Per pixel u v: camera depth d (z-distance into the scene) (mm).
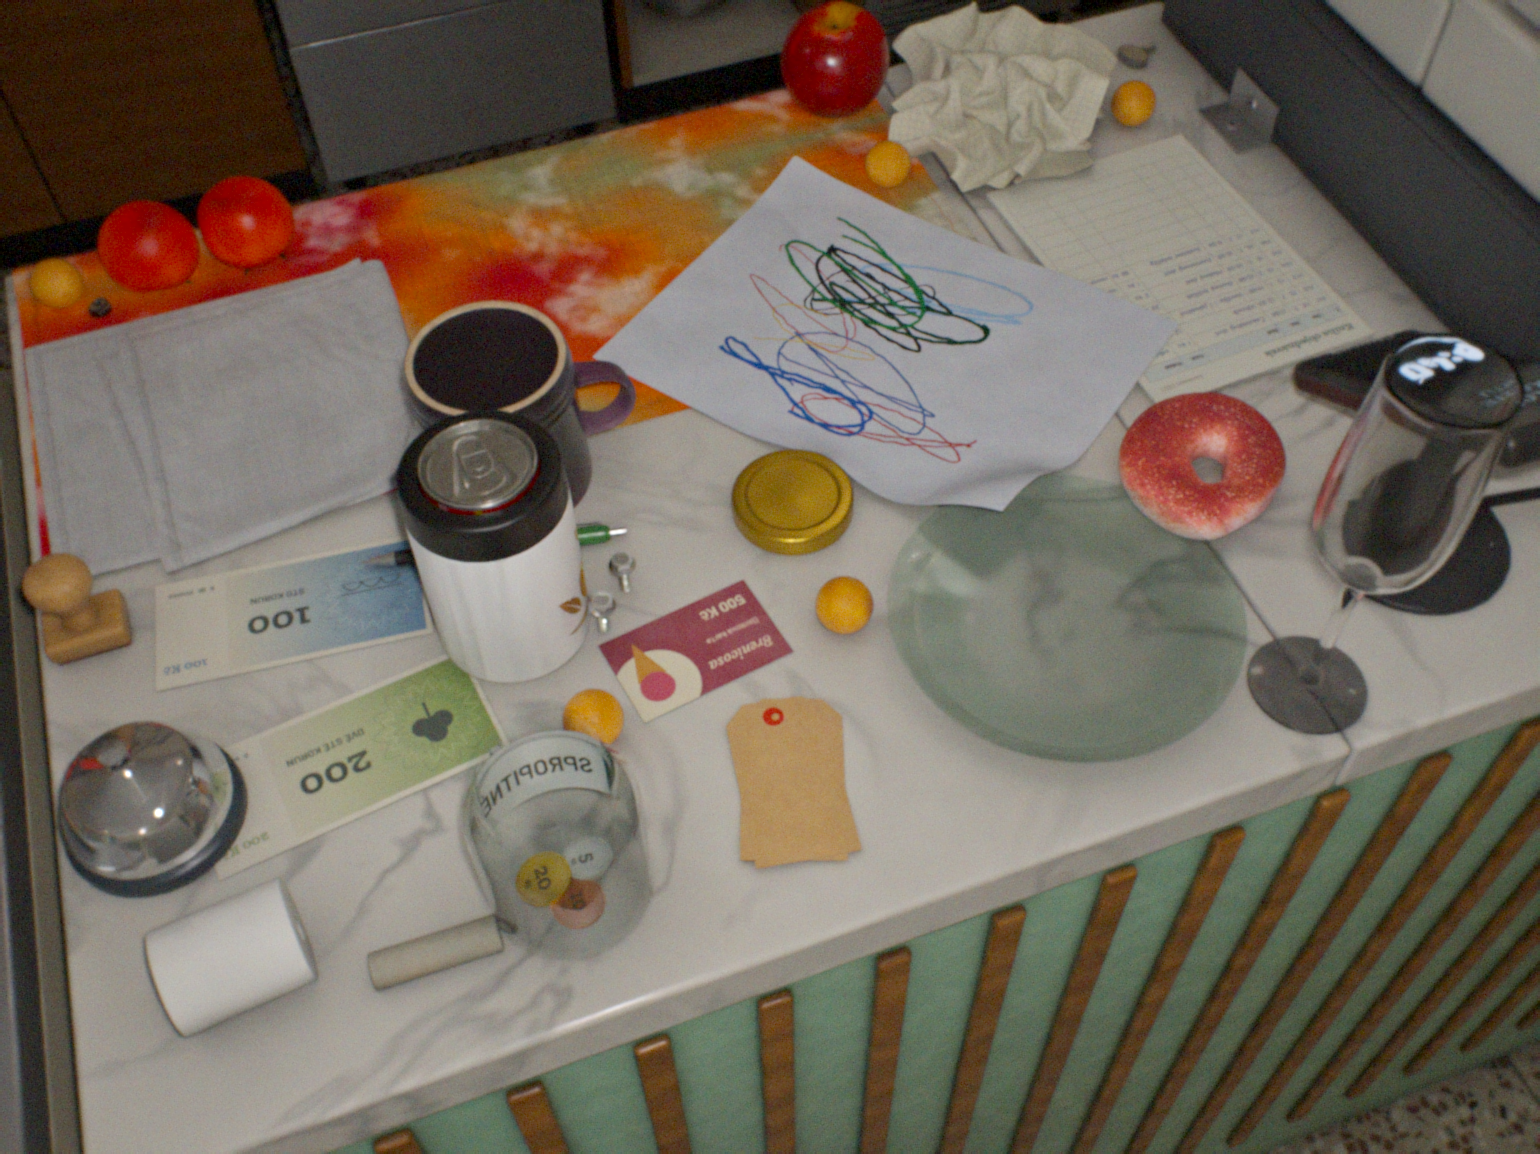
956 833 713
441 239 976
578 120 2412
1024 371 896
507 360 780
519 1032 659
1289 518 825
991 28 1086
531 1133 739
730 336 917
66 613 756
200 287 953
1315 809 795
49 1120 671
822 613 770
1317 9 941
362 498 843
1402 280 931
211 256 969
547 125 2399
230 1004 641
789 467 838
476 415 718
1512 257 838
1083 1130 1143
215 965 634
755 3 2516
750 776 732
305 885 704
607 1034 678
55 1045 708
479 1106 709
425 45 2224
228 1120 639
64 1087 704
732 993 693
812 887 698
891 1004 781
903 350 907
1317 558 808
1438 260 895
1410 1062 1401
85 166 2171
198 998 633
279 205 941
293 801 730
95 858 685
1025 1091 1021
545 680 770
